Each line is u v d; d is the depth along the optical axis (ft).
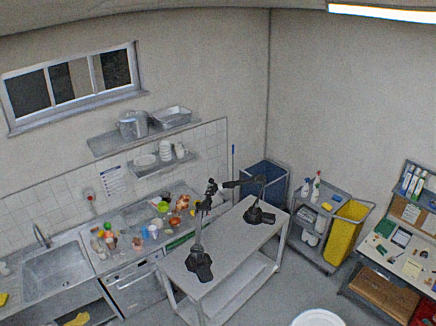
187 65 7.717
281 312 7.751
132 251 6.767
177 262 6.339
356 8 3.321
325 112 8.551
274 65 9.633
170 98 7.826
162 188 8.972
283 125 10.381
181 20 6.952
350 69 7.207
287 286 8.646
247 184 10.949
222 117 9.451
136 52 6.845
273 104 10.423
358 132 7.749
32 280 6.227
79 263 7.321
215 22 7.656
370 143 7.507
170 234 7.344
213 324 7.070
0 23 2.435
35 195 6.146
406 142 6.470
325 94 8.295
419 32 5.124
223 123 9.561
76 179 6.835
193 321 7.165
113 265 6.314
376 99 6.856
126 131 6.584
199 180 9.943
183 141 8.755
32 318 5.123
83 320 6.704
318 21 7.414
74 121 6.235
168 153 7.601
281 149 10.940
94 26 5.561
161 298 8.112
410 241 6.684
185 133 8.676
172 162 7.807
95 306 7.257
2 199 5.518
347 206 8.419
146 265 6.989
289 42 8.665
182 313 7.412
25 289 5.435
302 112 9.373
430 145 5.868
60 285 6.505
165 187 9.039
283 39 8.819
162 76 7.358
